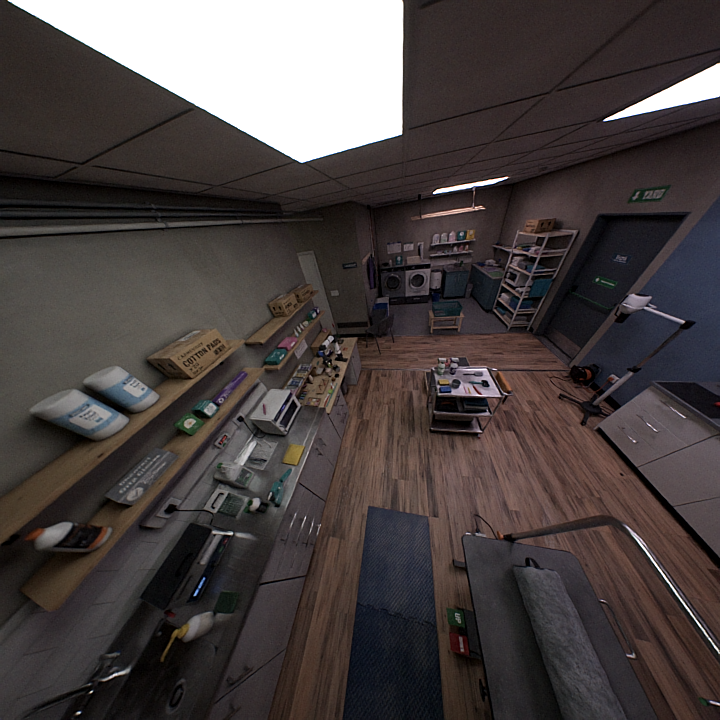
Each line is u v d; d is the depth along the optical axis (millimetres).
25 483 565
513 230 4064
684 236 1534
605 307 2253
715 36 498
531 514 1508
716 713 813
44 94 347
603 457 1744
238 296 1428
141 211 869
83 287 703
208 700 638
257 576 890
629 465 1651
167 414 971
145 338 888
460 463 1918
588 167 2348
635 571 1185
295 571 1221
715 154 1356
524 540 1394
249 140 659
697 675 889
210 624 771
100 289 746
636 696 593
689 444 1258
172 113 463
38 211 591
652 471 1456
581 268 2639
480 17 359
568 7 363
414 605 1221
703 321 1441
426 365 3256
